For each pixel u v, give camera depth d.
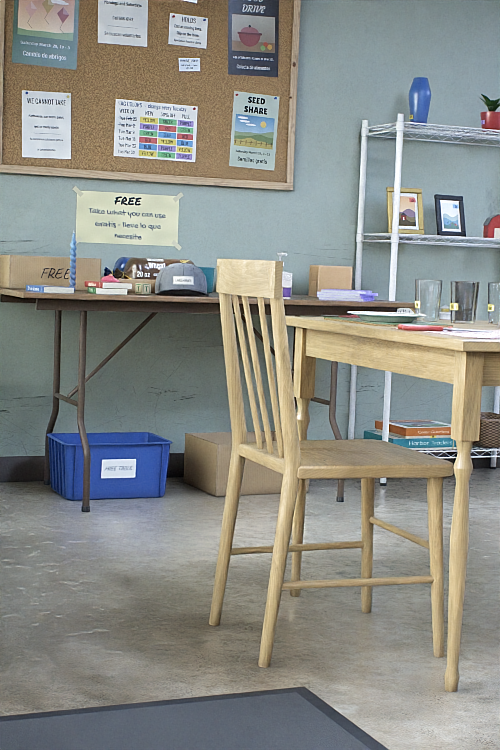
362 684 2.804
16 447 5.098
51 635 3.074
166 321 5.284
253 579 3.692
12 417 5.081
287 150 5.398
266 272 2.839
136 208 5.189
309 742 2.441
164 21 5.147
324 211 5.506
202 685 2.756
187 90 5.211
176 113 5.202
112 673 2.812
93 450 4.763
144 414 5.287
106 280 4.716
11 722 2.485
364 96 5.525
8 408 5.071
